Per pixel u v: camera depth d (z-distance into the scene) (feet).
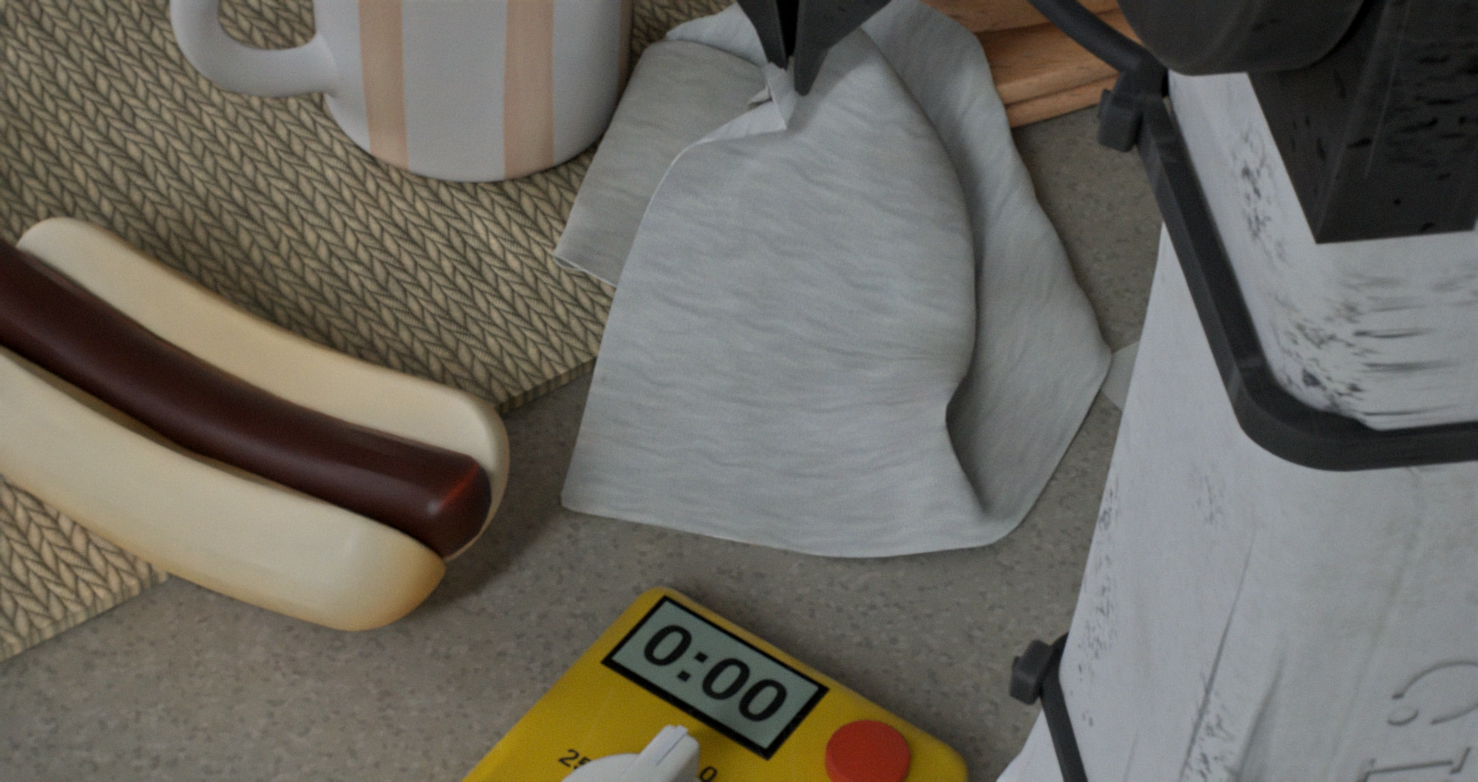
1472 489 0.995
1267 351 0.975
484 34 2.399
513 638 2.202
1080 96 2.621
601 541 2.274
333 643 2.190
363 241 2.473
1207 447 1.085
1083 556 2.288
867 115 2.339
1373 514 1.007
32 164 2.520
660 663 2.103
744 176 2.364
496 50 2.413
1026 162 2.610
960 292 2.427
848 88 2.329
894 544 2.267
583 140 2.534
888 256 2.400
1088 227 2.554
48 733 2.120
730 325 2.390
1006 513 2.308
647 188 2.480
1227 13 0.809
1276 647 1.066
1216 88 0.946
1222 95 0.941
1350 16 0.806
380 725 2.139
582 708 2.076
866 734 2.055
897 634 2.223
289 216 2.490
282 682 2.162
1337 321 0.921
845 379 2.379
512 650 2.194
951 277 2.421
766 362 2.389
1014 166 2.530
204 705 2.144
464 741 2.133
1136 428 1.173
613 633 2.128
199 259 2.448
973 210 2.513
